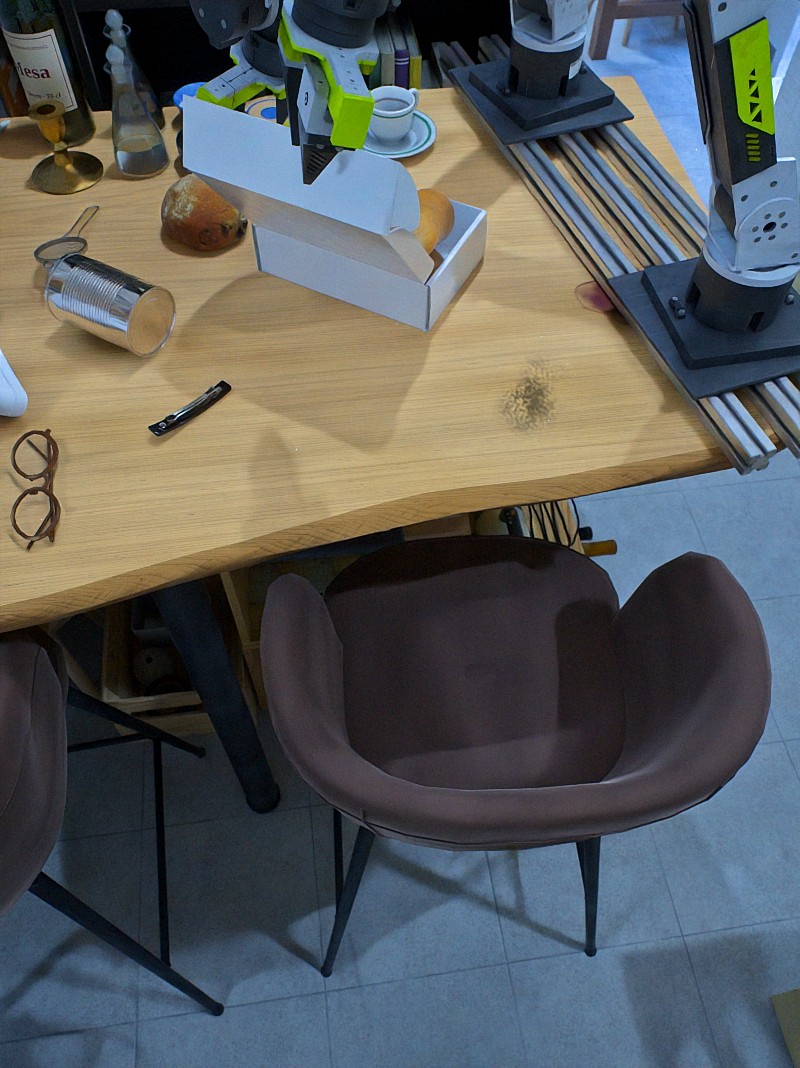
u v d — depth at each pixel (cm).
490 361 90.4
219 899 158.3
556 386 88.4
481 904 158.2
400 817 67.9
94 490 80.4
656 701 91.9
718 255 81.9
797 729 177.8
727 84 63.9
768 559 201.3
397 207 72.0
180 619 100.0
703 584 84.7
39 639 105.4
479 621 107.9
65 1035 145.9
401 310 92.1
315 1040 145.8
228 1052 144.7
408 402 87.0
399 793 68.3
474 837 69.2
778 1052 145.4
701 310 85.8
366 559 113.3
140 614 185.1
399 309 92.1
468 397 87.5
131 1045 145.2
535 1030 146.9
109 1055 144.3
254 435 84.4
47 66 102.9
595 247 96.4
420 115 114.0
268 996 149.4
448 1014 148.1
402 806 67.8
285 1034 146.2
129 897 158.3
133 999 149.0
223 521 78.6
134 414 85.8
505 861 162.5
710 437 84.7
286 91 64.3
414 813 67.7
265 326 93.1
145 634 178.7
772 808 168.5
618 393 88.0
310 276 94.8
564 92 110.0
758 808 168.5
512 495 81.4
